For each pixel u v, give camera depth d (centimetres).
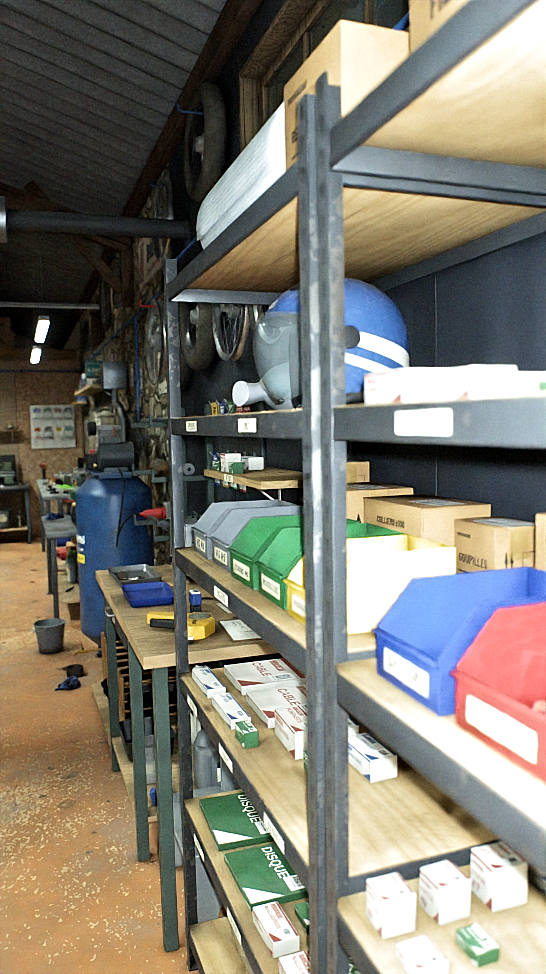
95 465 444.0
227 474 236.0
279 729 151.8
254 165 134.5
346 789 99.6
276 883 157.5
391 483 184.8
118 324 645.2
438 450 163.4
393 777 134.5
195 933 198.2
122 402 642.8
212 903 218.9
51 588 670.0
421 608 93.6
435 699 79.0
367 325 131.1
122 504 430.1
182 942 211.4
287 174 101.8
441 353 160.2
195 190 317.1
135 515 402.3
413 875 108.5
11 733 362.3
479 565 126.1
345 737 98.9
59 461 1025.6
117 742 313.7
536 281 129.7
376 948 89.9
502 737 68.6
